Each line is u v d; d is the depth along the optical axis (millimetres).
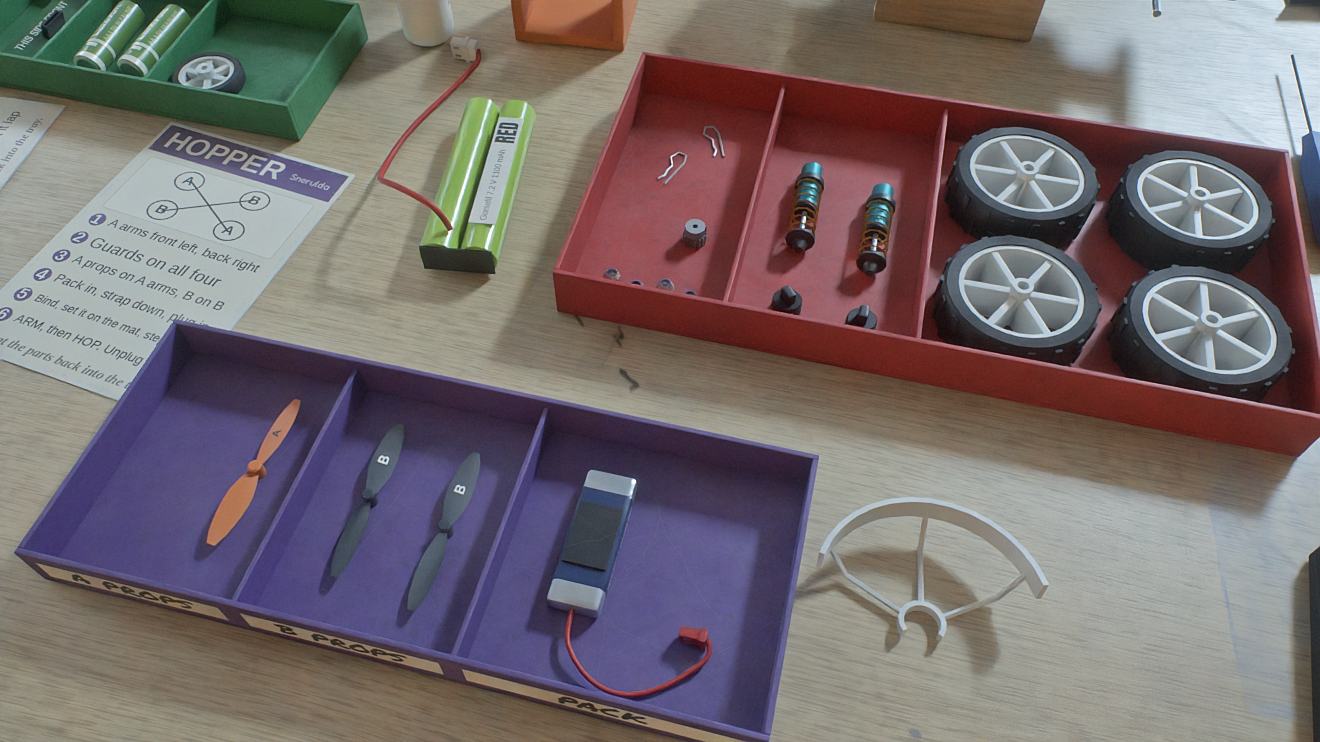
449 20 535
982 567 362
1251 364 394
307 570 358
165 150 491
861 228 457
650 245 451
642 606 350
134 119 505
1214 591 357
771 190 472
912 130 492
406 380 391
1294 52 535
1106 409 394
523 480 364
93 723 331
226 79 507
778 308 421
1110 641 347
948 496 379
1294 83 521
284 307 434
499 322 429
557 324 428
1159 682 338
